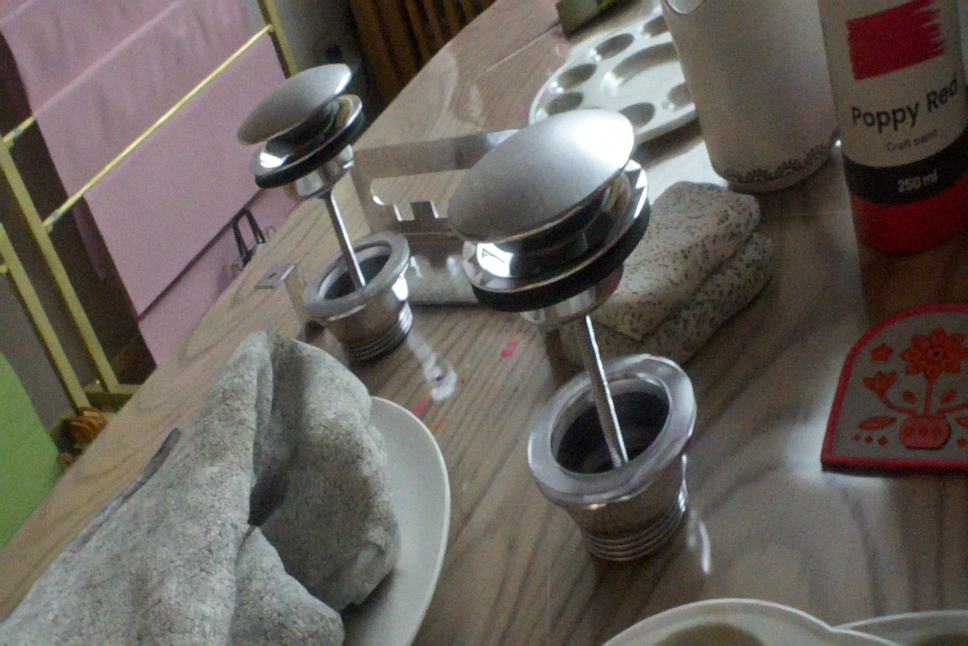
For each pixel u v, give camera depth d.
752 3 0.424
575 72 0.690
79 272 1.998
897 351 0.361
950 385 0.338
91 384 1.970
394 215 0.610
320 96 0.468
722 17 0.428
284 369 0.435
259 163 0.491
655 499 0.329
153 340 2.005
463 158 0.553
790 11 0.434
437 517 0.374
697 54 0.451
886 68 0.371
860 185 0.403
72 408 1.856
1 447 1.711
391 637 0.340
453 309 0.529
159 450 0.464
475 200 0.301
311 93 0.470
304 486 0.383
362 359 0.522
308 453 0.385
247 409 0.381
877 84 0.375
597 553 0.349
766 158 0.465
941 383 0.340
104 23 1.908
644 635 0.279
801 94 0.451
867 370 0.361
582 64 0.688
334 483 0.376
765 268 0.422
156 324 2.011
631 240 0.295
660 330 0.403
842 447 0.339
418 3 2.750
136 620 0.329
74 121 1.845
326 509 0.377
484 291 0.309
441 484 0.386
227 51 2.164
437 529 0.368
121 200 1.927
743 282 0.416
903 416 0.337
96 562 0.372
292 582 0.349
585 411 0.366
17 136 1.752
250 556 0.364
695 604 0.279
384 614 0.355
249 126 0.478
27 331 1.904
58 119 1.816
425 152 0.568
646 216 0.302
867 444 0.335
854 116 0.390
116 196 1.918
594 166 0.287
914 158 0.382
